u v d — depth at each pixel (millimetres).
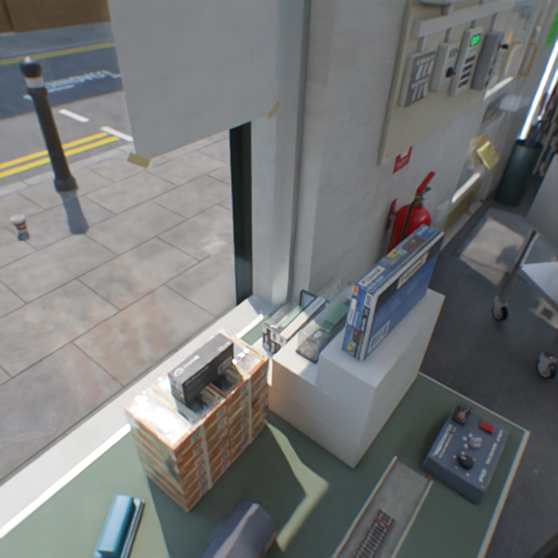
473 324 2388
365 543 785
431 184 2135
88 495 1016
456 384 2065
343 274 1685
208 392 927
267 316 1504
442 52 1458
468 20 1513
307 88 1107
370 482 1059
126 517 941
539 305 2526
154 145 847
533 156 3199
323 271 1518
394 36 1232
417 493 861
